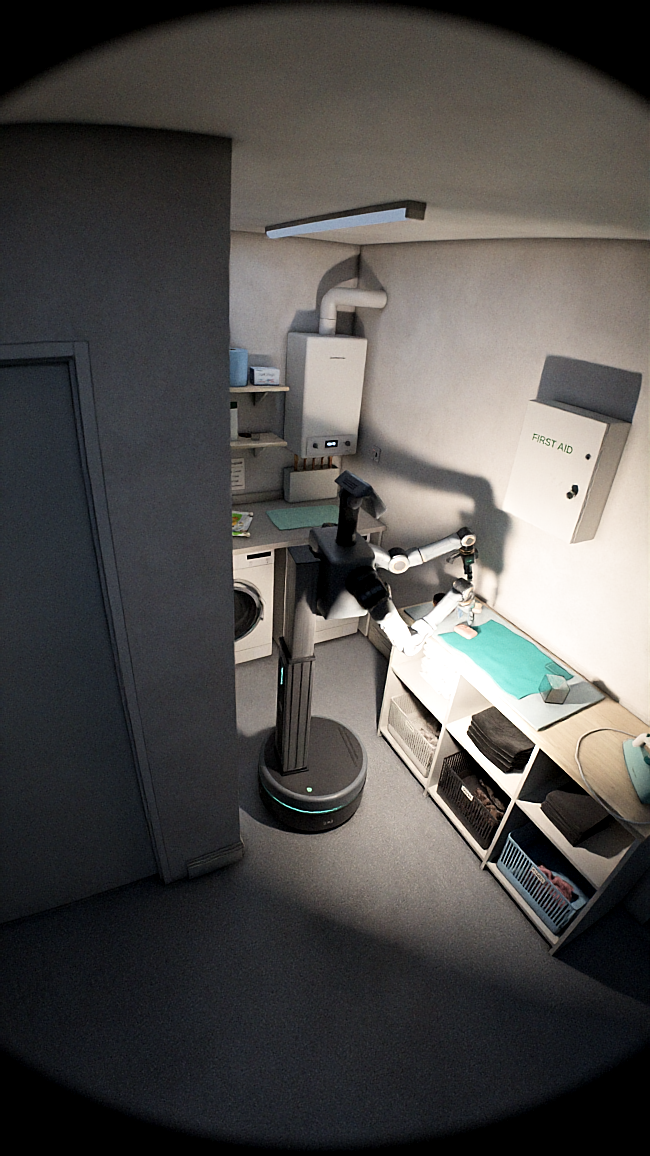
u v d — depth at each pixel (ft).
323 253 9.261
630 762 5.335
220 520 4.423
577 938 6.229
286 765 7.354
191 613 4.745
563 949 6.103
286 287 9.274
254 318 9.292
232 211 6.267
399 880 6.938
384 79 1.984
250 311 9.196
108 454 3.727
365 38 1.580
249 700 9.886
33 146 2.592
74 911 6.146
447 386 8.177
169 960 5.769
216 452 4.112
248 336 9.405
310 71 1.952
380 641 11.427
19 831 5.260
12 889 5.629
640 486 5.624
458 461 8.274
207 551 4.510
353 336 9.812
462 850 7.396
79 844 5.778
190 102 2.384
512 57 1.562
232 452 10.373
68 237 2.944
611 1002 5.452
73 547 4.121
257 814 7.732
